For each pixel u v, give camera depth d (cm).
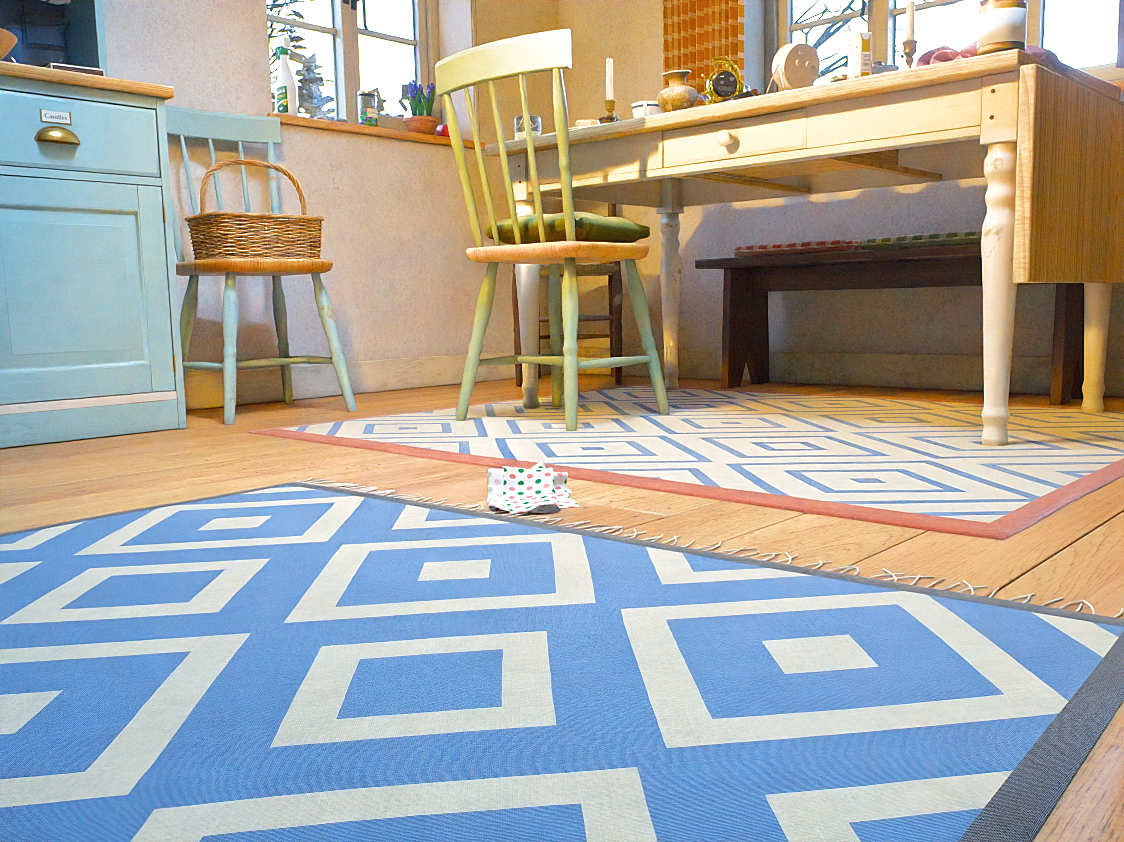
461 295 391.1
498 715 73.8
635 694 77.2
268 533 135.1
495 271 257.9
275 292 309.6
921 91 200.6
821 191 295.5
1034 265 187.5
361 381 356.6
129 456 214.0
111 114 242.7
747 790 61.9
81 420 242.5
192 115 299.0
